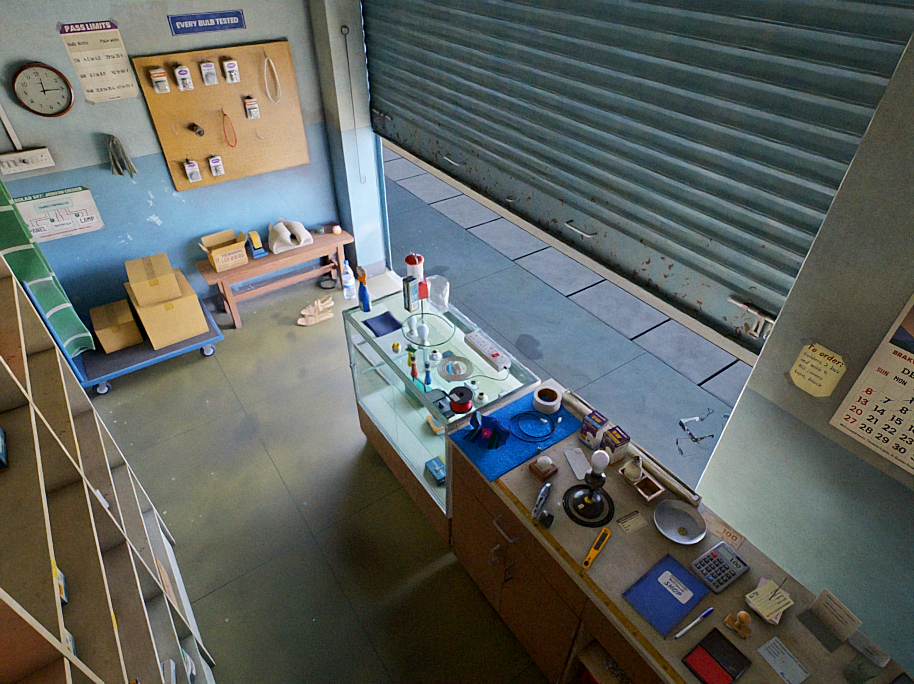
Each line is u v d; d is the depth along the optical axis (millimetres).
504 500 1787
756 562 1614
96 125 3067
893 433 1438
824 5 1449
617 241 2337
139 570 1697
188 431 3167
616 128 2140
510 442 1955
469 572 2411
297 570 2521
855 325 1425
